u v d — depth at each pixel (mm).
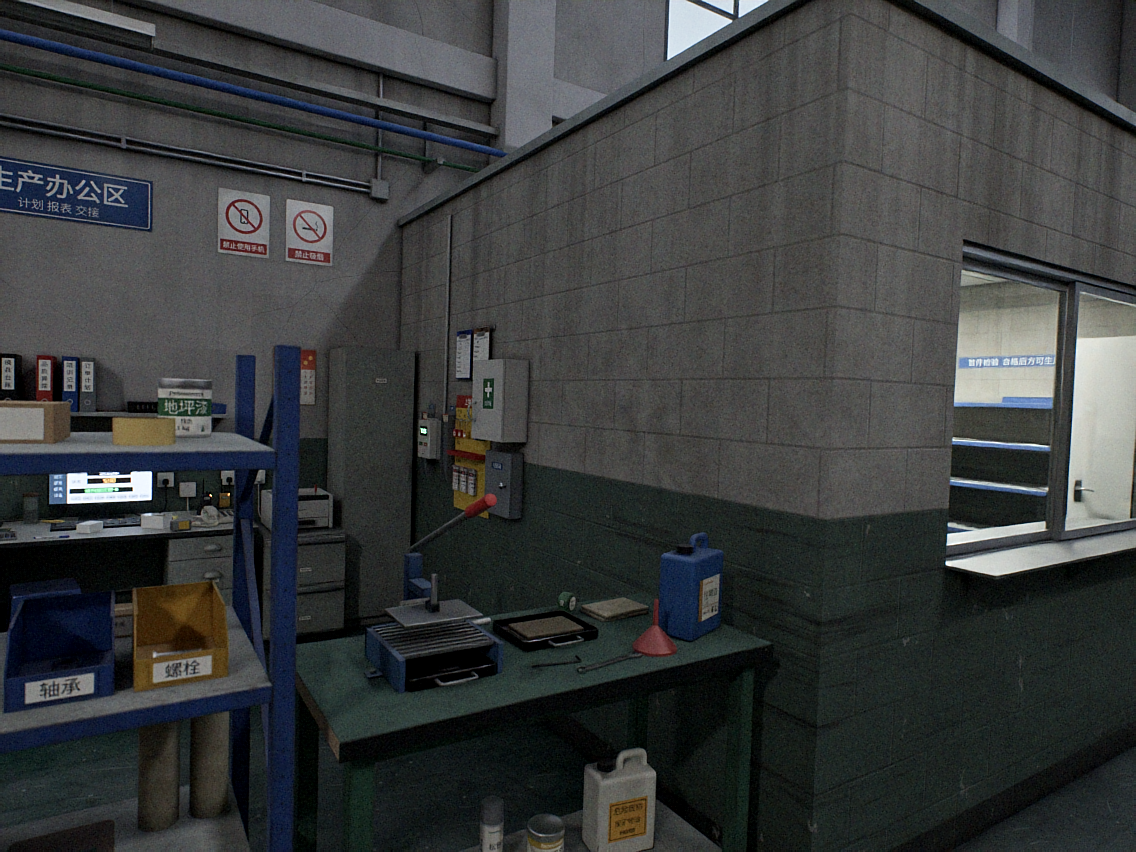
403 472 4661
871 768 2169
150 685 1251
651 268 2658
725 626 2125
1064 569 2794
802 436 2066
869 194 2022
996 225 2395
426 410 4596
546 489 3300
